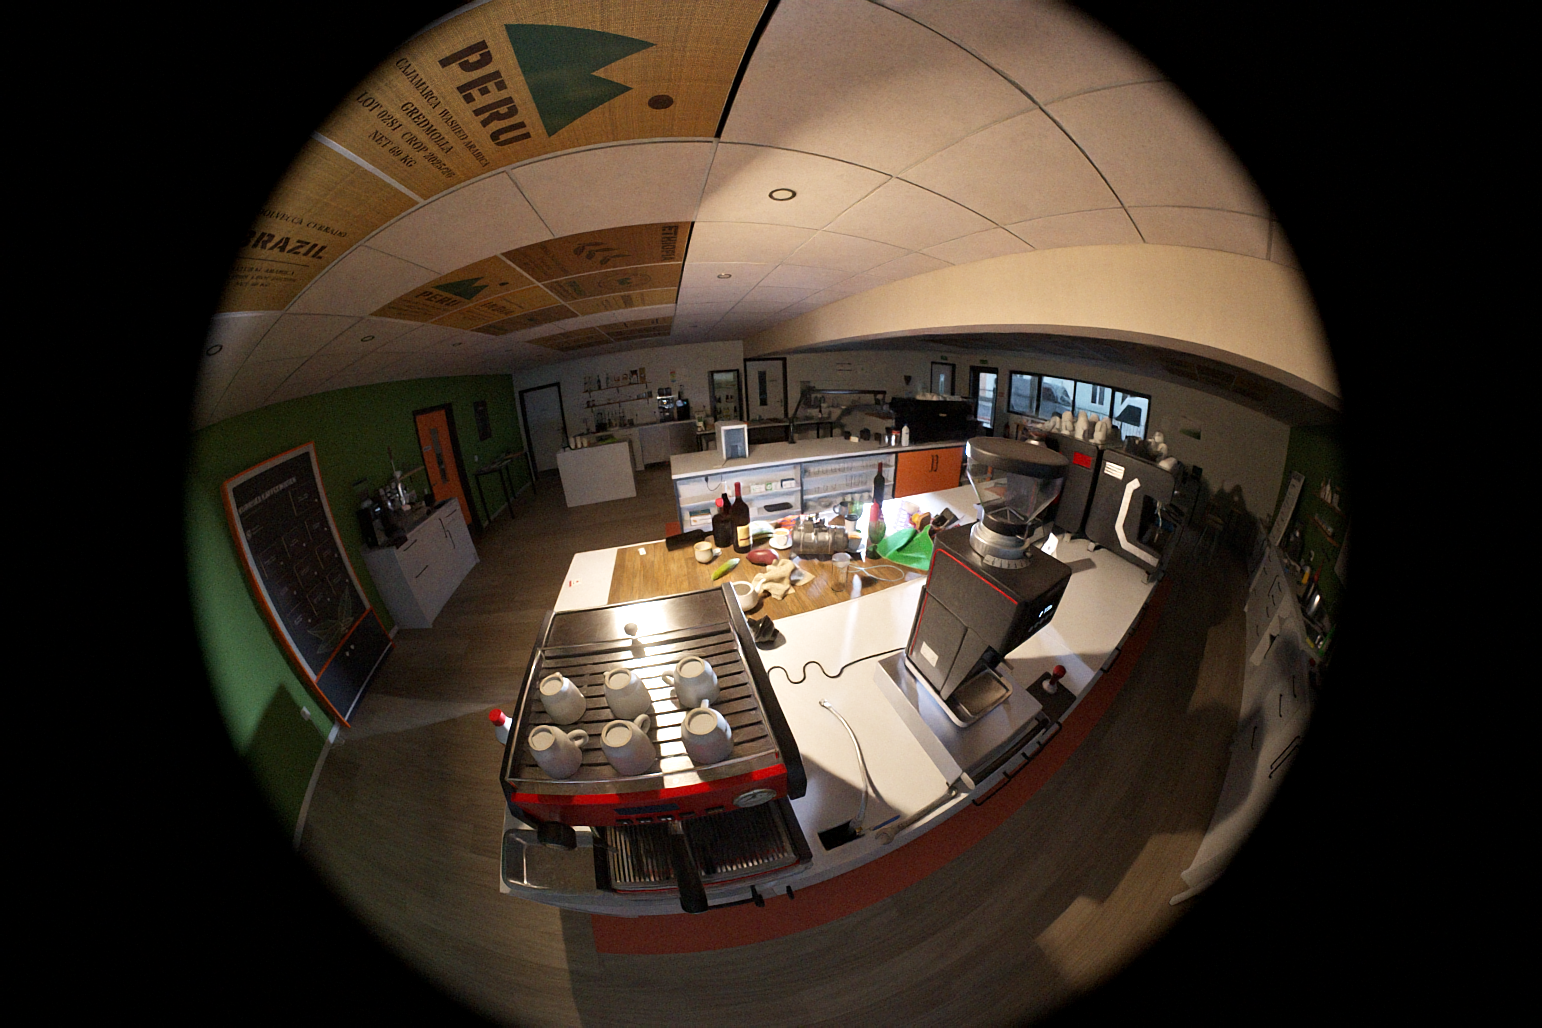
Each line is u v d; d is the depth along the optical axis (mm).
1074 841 528
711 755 301
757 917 629
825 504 3635
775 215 1126
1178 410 2857
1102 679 1324
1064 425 1444
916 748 660
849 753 681
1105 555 1270
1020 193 596
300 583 666
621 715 354
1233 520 1782
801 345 4041
